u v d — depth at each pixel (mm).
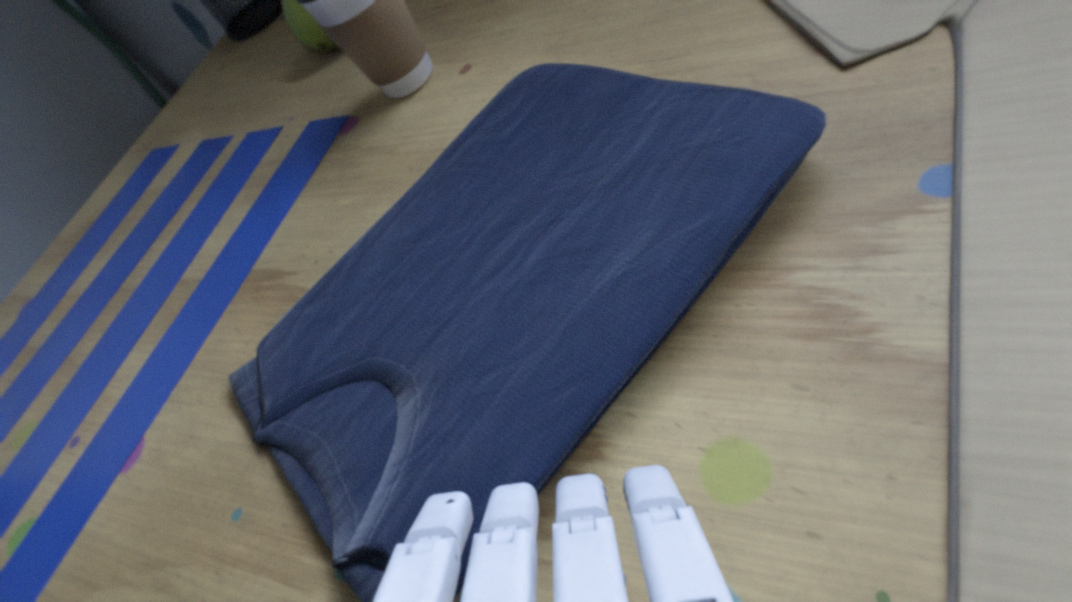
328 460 322
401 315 356
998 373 222
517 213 361
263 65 693
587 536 158
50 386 496
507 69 478
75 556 374
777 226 298
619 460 266
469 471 268
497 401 284
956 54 309
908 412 230
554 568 149
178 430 400
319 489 315
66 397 475
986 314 235
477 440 276
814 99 333
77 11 908
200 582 324
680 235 285
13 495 433
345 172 493
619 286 287
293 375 369
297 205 495
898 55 326
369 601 260
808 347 259
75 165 968
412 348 338
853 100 322
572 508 175
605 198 332
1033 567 190
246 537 328
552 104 398
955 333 237
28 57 919
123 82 1023
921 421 227
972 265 247
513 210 364
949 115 293
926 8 331
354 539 283
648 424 269
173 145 668
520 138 396
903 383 236
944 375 232
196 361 434
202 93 723
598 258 307
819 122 288
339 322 376
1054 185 250
